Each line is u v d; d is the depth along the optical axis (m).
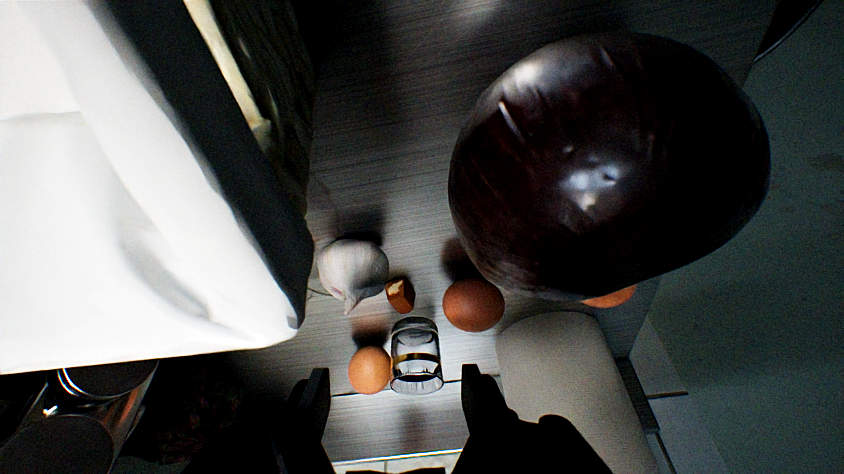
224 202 0.078
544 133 0.133
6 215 0.142
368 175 0.252
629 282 0.138
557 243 0.136
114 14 0.055
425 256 0.312
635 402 0.428
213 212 0.077
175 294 0.118
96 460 0.222
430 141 0.236
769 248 0.549
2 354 0.118
